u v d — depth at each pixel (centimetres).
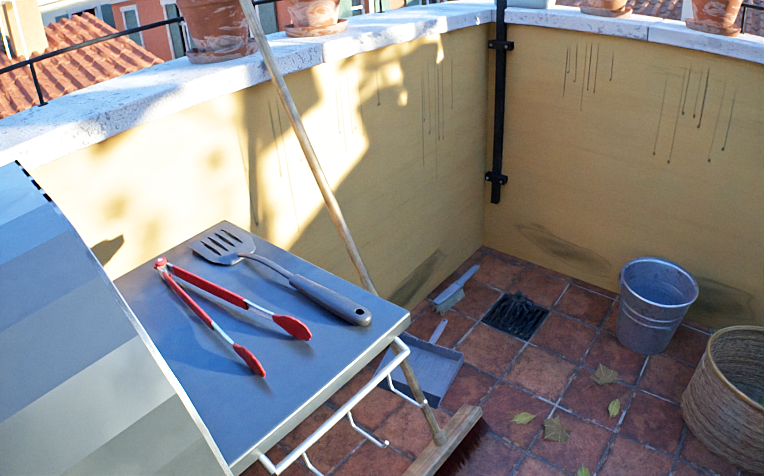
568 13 148.3
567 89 158.8
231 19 94.8
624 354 153.0
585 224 178.0
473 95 171.9
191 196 93.9
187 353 49.2
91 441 24.0
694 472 110.2
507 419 135.6
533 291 186.7
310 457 128.0
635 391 138.7
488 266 203.2
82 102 80.4
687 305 135.2
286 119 107.9
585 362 152.0
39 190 36.0
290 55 99.9
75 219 75.0
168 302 57.0
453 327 172.5
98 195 77.5
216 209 99.9
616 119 151.9
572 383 144.9
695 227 148.4
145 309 55.9
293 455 41.2
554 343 161.2
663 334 144.4
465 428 121.1
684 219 150.1
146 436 26.6
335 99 118.3
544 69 161.0
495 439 129.9
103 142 75.5
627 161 155.8
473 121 177.5
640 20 139.4
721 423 110.2
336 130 122.1
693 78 128.5
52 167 69.1
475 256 210.2
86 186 75.1
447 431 121.7
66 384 24.2
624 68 142.1
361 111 127.3
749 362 128.5
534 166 181.9
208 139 93.1
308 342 50.3
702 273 153.0
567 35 149.6
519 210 195.8
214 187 97.9
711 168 136.5
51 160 66.7
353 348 49.3
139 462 26.2
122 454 25.3
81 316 26.7
